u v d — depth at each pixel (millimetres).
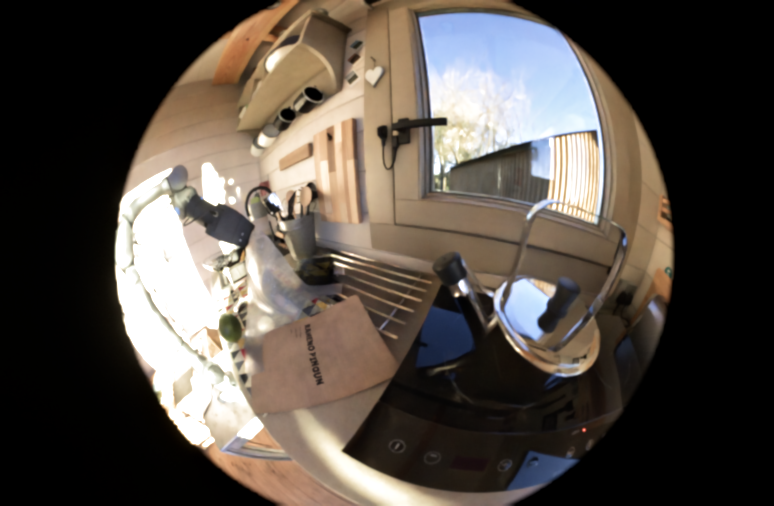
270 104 415
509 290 130
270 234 1035
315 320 320
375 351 256
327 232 677
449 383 152
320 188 551
